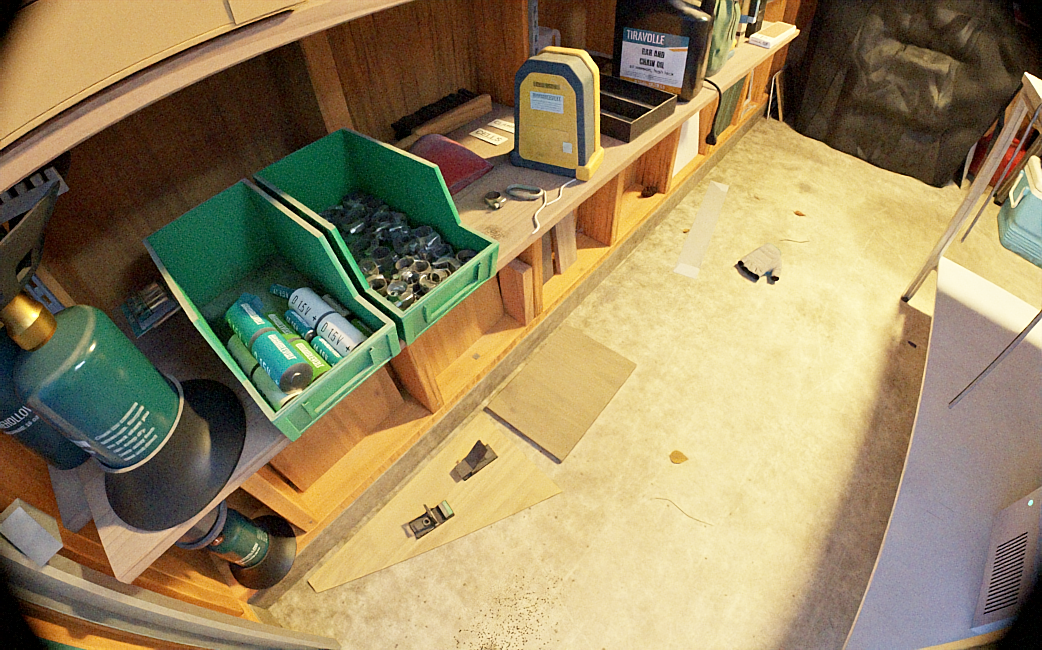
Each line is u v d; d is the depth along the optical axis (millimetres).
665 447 1184
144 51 187
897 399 1216
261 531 842
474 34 815
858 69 1918
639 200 1698
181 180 551
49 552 281
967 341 1068
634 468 1150
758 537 1002
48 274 361
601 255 1495
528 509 1093
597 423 1245
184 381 447
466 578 986
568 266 1453
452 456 1192
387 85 743
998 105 1553
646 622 899
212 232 493
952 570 687
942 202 1915
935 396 965
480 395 1275
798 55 2542
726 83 950
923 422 922
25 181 245
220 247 510
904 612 657
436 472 1163
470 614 931
